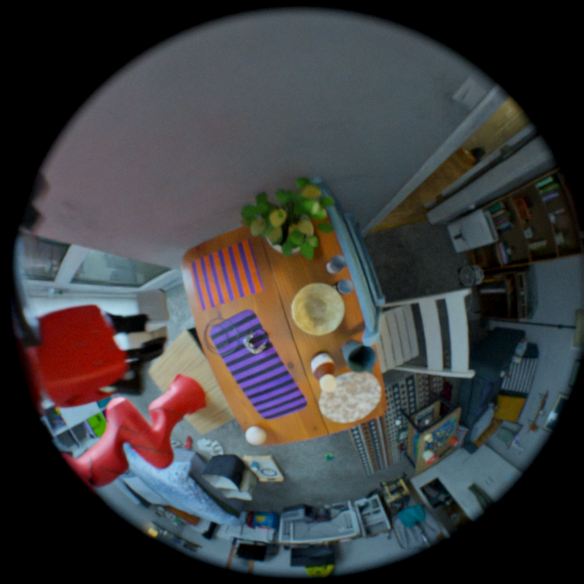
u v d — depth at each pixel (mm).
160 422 290
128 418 202
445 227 1244
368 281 490
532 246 416
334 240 487
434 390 1190
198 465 1001
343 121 201
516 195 442
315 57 63
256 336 477
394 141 258
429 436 732
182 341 551
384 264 1229
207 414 541
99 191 116
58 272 222
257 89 110
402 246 1234
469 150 1150
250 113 152
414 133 220
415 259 1232
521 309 574
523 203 371
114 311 798
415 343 763
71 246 226
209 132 160
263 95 124
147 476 534
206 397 544
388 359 761
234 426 1185
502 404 623
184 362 549
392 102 142
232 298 480
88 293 540
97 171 82
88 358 56
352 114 183
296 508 1037
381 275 1227
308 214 266
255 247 486
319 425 469
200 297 480
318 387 474
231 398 473
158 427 270
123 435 156
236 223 494
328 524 840
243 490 827
